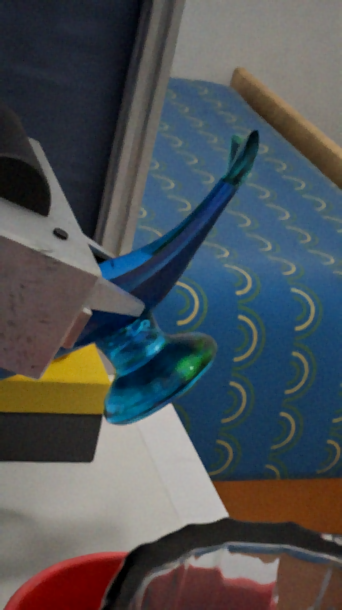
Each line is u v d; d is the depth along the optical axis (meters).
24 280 0.384
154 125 0.638
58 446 0.589
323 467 1.360
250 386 1.274
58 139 0.650
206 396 1.258
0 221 0.379
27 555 0.519
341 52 2.211
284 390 1.292
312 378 1.301
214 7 2.080
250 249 1.376
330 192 1.641
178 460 0.628
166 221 1.401
